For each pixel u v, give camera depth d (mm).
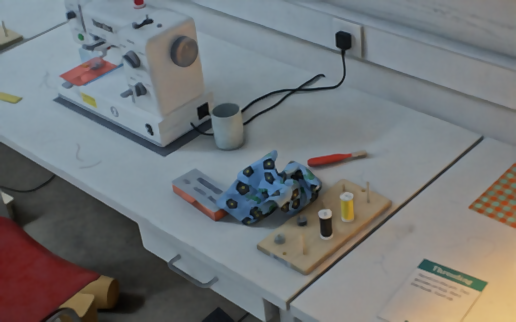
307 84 2119
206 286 1673
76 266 2088
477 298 1477
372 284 1529
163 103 1893
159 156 1925
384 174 1789
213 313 2465
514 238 1591
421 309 1466
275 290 1541
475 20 1806
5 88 2253
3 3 2709
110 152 1957
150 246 1831
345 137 1914
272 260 1607
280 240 1626
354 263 1578
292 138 1932
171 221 1731
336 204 1702
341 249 1613
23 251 2144
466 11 1811
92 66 2144
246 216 1707
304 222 1653
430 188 1736
